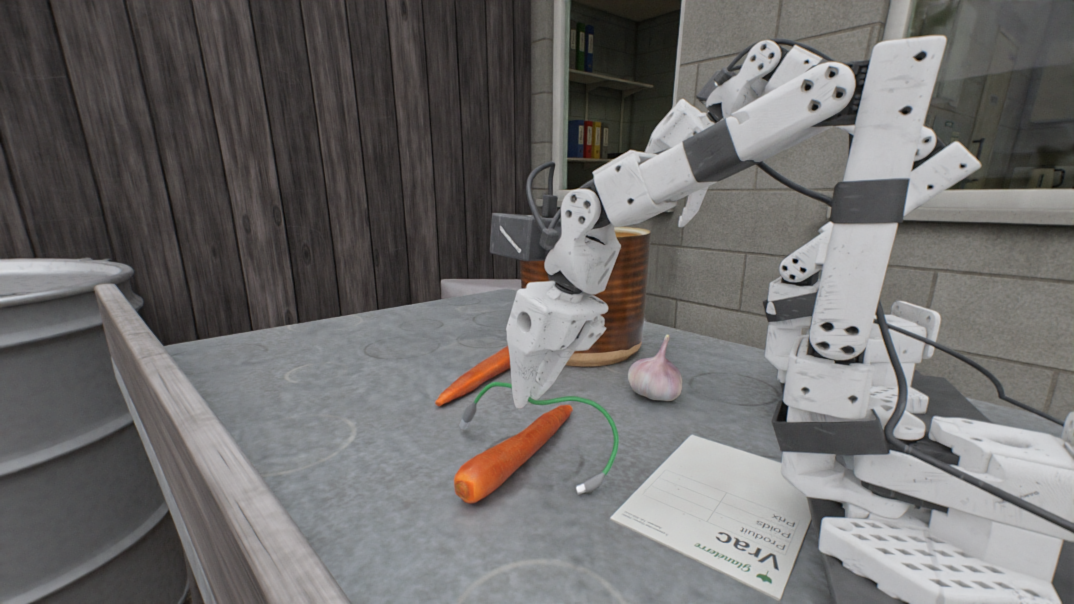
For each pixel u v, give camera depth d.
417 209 2.123
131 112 1.491
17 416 1.001
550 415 0.457
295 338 0.744
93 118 1.444
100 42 1.428
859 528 0.277
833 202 0.273
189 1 1.541
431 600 0.284
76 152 1.435
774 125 0.254
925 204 1.446
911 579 0.246
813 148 1.576
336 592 0.174
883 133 0.235
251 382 0.585
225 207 1.675
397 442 0.449
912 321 0.463
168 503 0.412
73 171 1.438
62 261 1.371
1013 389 1.354
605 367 0.630
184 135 1.576
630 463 0.417
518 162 2.435
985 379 1.388
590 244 0.342
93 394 1.110
